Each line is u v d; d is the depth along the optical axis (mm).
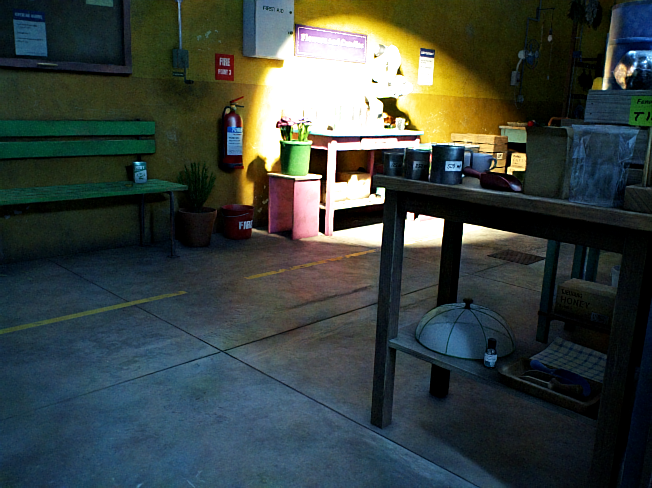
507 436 1907
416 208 1724
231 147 4347
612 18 2329
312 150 5122
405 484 1646
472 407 2083
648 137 1255
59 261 3657
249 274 3546
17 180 3516
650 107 1239
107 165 3881
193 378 2214
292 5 4499
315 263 3838
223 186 4547
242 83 4494
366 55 5347
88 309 2872
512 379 1557
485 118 6939
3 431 1823
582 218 1353
